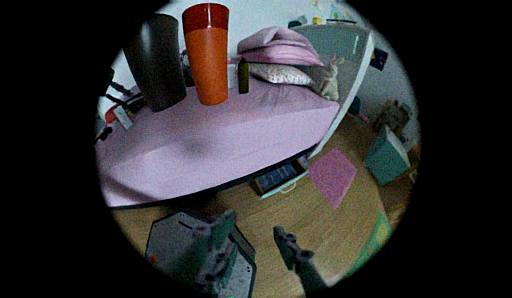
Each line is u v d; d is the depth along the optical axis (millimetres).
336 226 379
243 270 138
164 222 198
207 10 60
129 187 125
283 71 355
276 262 269
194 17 62
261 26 567
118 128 155
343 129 1204
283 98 287
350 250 209
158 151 138
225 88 224
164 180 192
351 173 669
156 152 136
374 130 1350
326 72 295
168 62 150
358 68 225
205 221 254
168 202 311
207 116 196
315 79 481
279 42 264
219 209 485
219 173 294
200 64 144
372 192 488
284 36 265
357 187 562
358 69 227
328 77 313
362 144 993
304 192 588
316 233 376
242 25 513
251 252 239
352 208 443
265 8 402
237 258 172
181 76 234
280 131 279
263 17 486
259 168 418
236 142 228
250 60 451
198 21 72
